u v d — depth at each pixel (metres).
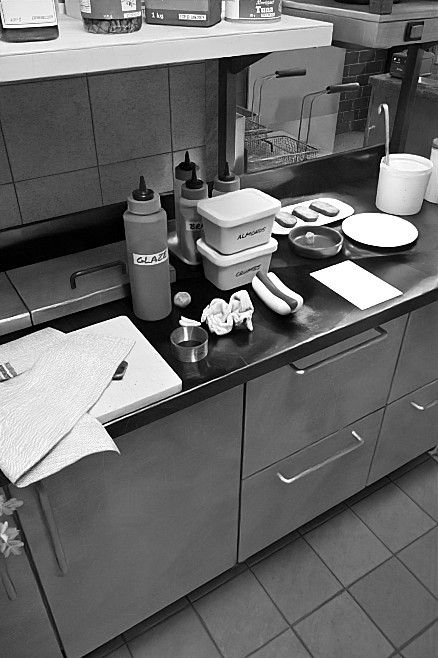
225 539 1.417
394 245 1.399
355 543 1.755
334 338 1.141
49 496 0.988
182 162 1.354
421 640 1.516
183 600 1.603
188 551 1.347
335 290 1.254
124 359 1.018
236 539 1.449
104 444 0.851
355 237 1.434
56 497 0.999
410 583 1.649
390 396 1.513
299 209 1.559
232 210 1.172
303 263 1.356
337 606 1.591
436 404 1.708
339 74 4.150
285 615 1.569
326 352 1.234
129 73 1.259
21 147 1.213
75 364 0.968
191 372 1.020
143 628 1.538
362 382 1.390
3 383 0.962
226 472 1.261
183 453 1.137
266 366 1.064
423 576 1.666
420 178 1.520
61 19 0.961
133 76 1.267
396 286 1.271
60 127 1.237
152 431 1.050
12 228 1.278
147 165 1.400
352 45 1.141
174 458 1.129
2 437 0.803
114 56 0.776
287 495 1.479
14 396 0.878
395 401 1.547
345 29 0.977
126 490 1.098
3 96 1.143
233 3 0.923
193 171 1.232
